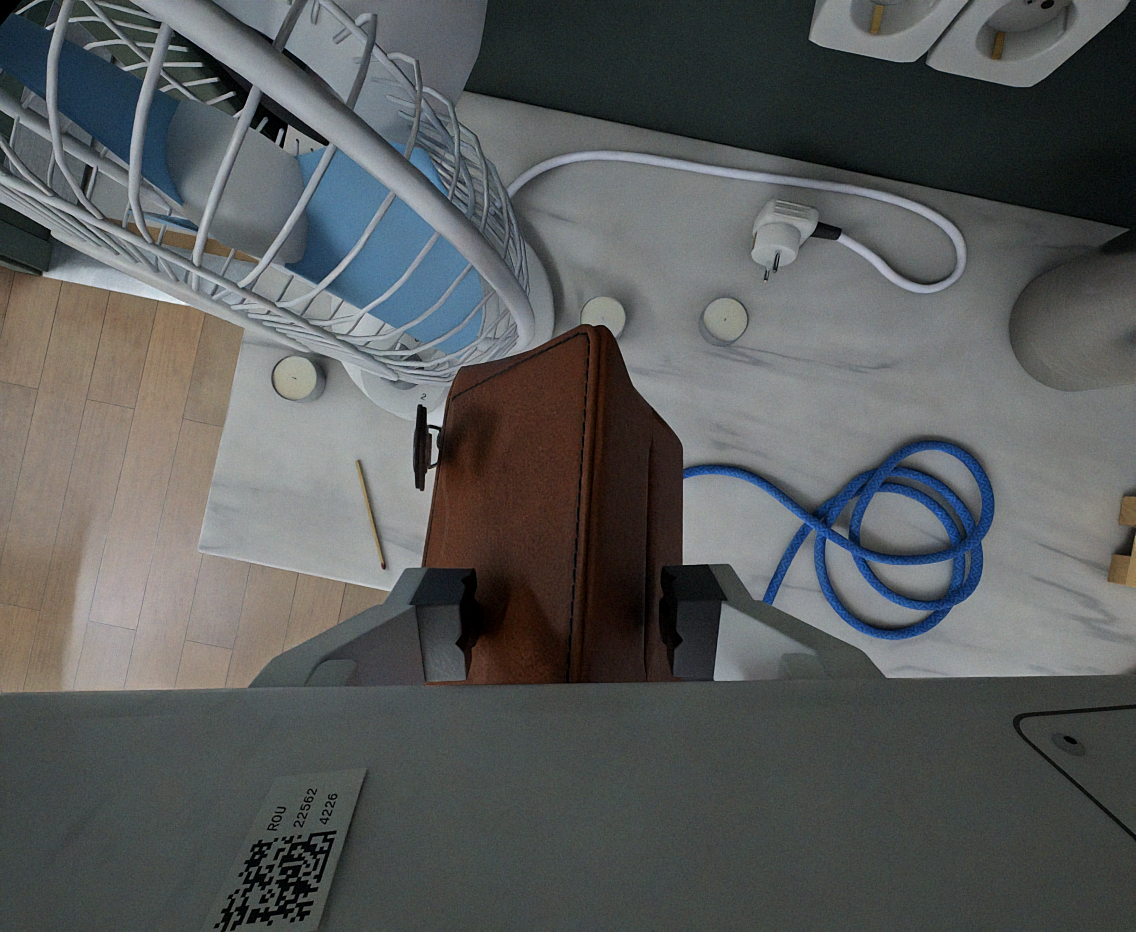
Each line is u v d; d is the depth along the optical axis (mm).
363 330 404
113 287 1282
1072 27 246
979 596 430
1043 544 431
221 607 1278
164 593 1278
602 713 56
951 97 348
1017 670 430
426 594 96
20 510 1277
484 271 146
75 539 1277
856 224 432
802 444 430
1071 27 247
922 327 432
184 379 1283
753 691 60
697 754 51
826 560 429
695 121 416
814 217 396
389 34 162
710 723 54
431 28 173
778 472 430
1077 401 432
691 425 430
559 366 114
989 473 431
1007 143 376
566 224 430
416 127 121
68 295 1283
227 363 1285
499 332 402
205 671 1276
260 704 57
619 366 110
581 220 431
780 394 430
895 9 270
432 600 94
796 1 306
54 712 56
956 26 259
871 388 431
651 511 121
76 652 1274
